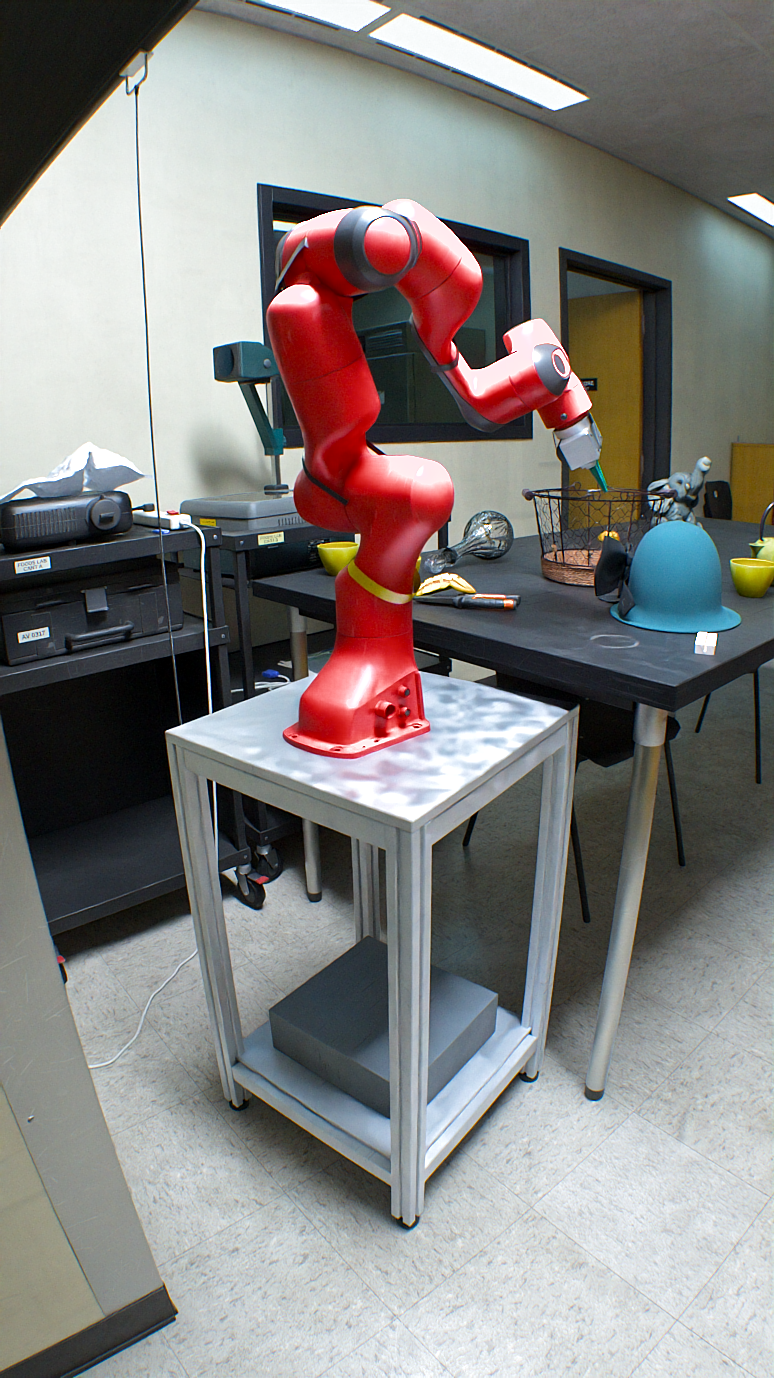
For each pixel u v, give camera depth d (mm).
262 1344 897
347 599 1043
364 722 1028
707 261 4109
